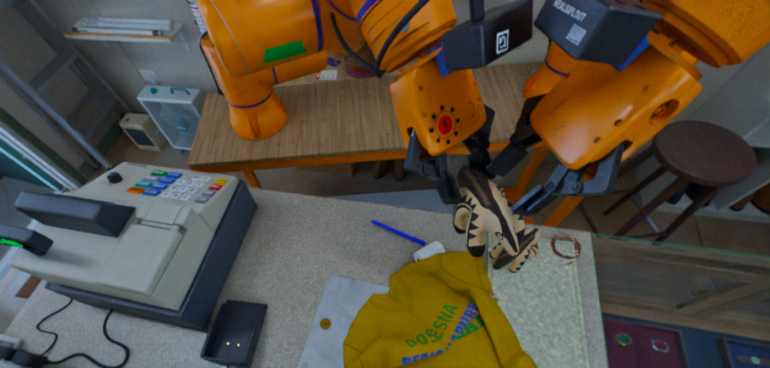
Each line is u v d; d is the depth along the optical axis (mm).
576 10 222
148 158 2295
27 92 1731
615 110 271
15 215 2149
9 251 2011
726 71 1366
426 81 343
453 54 287
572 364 593
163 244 550
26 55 1799
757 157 1491
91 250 572
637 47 246
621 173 1335
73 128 1933
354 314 676
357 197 1659
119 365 662
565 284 664
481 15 270
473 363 608
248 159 1028
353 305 685
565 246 703
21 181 2297
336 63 1590
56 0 1762
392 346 595
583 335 615
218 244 677
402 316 647
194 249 614
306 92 1159
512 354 596
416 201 1615
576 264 681
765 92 1231
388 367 585
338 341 652
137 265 535
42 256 575
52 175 2088
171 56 1915
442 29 322
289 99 1149
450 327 630
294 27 393
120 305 628
